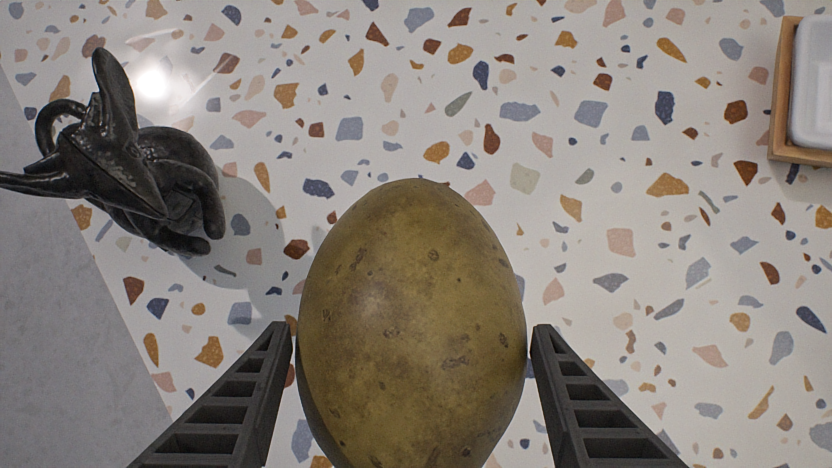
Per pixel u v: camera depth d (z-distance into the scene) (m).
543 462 0.371
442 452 0.147
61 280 0.442
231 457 0.122
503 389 0.151
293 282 0.416
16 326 0.439
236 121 0.448
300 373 0.161
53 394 0.424
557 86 0.419
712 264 0.381
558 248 0.396
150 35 0.474
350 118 0.435
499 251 0.171
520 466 0.372
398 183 0.173
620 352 0.378
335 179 0.427
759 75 0.402
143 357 0.420
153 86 0.464
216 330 0.416
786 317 0.369
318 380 0.151
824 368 0.360
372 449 0.147
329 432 0.152
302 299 0.168
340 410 0.147
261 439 0.134
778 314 0.370
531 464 0.371
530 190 0.407
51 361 0.430
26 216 0.457
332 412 0.149
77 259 0.443
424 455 0.147
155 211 0.301
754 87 0.400
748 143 0.393
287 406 0.399
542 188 0.406
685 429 0.363
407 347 0.142
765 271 0.376
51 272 0.444
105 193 0.296
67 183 0.295
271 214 0.429
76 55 0.479
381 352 0.142
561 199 0.403
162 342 0.420
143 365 0.419
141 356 0.420
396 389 0.142
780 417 0.358
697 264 0.382
